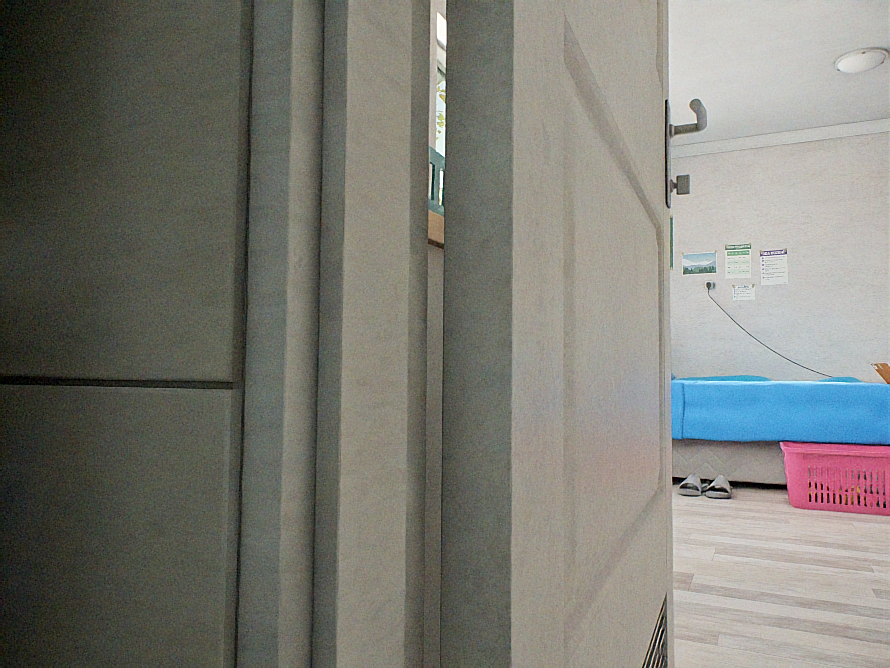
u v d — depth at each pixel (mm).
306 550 268
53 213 308
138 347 281
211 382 265
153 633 268
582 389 530
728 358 6004
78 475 291
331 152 279
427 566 584
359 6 287
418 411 356
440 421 611
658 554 979
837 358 5653
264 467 259
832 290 5695
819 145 5796
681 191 1155
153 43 286
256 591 258
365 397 287
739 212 6031
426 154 369
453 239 370
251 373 265
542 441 406
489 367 358
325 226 278
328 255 277
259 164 269
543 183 415
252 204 269
